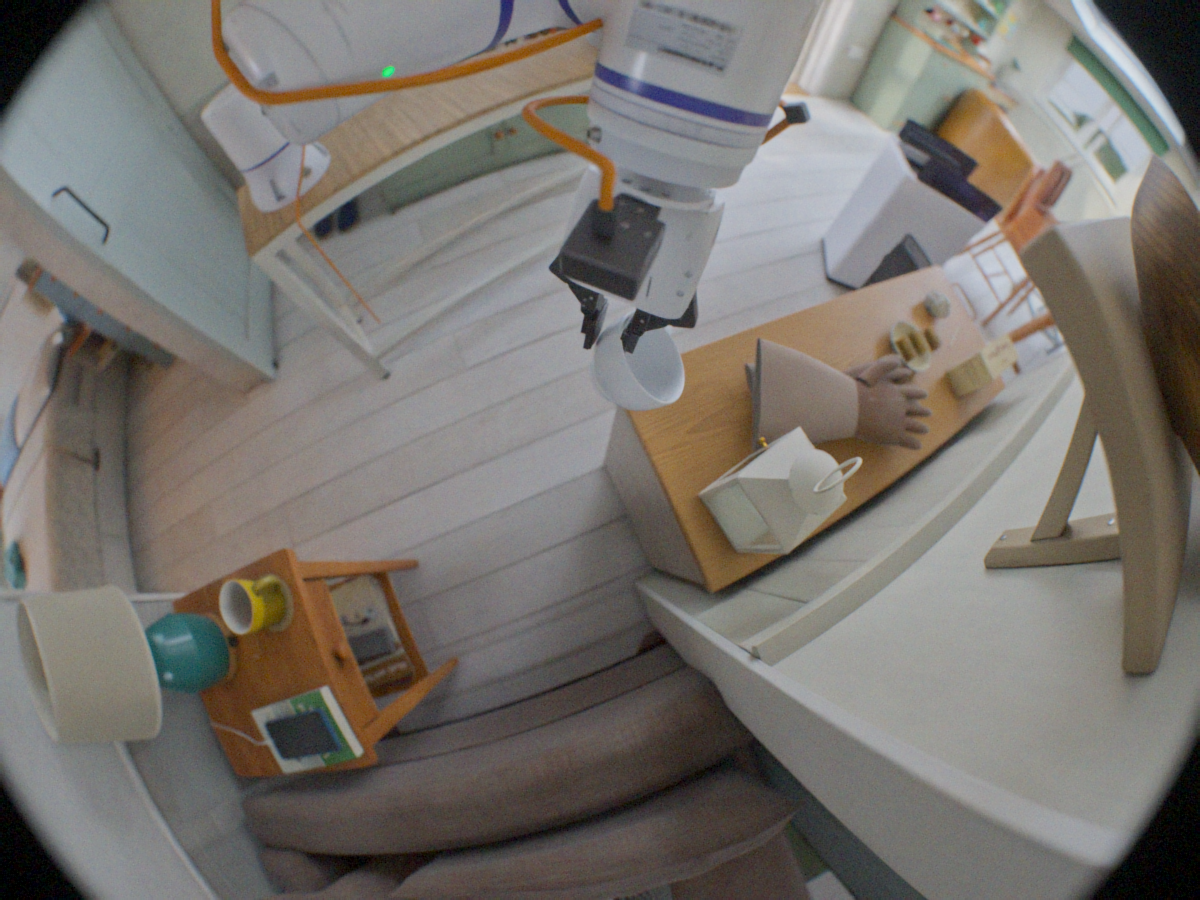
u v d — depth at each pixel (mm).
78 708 128
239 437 1226
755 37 102
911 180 797
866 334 650
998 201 1514
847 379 554
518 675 1076
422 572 1140
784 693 236
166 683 334
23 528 560
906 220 947
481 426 1243
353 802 409
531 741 555
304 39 77
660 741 449
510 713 844
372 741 525
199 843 246
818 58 1524
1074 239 59
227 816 360
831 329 649
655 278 260
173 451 1208
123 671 226
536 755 469
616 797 425
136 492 1158
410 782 462
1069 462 132
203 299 884
